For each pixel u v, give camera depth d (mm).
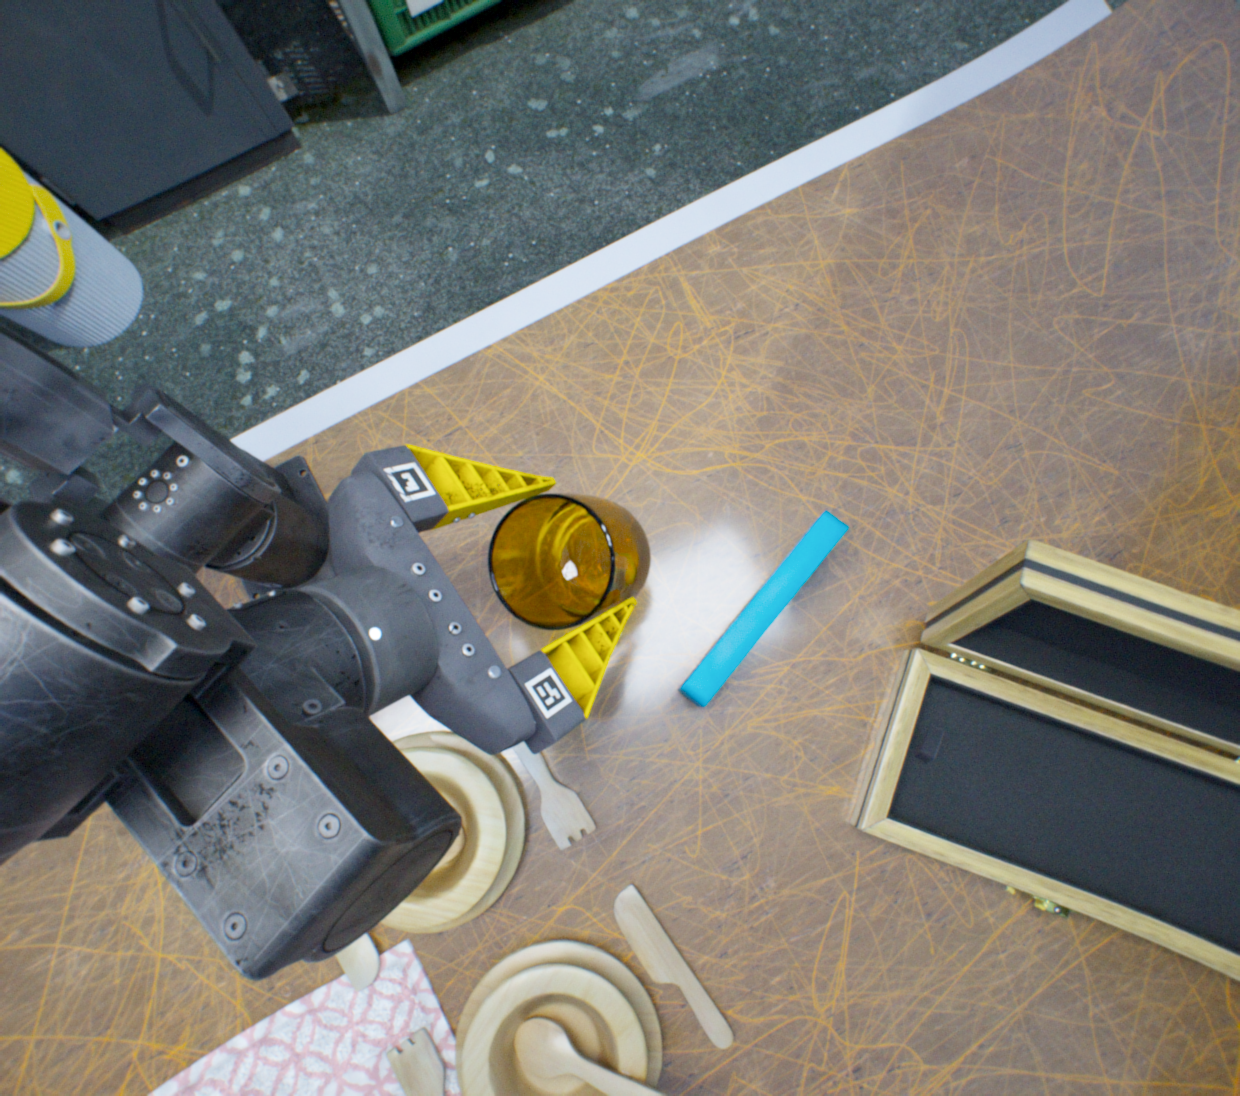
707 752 519
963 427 560
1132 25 620
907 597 537
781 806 512
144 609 164
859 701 524
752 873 504
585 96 1615
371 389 578
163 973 499
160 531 403
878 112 616
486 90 1624
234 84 1400
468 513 370
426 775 488
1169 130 603
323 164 1597
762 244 592
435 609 305
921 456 557
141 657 163
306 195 1583
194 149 1463
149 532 401
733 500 553
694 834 509
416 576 307
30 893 511
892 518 548
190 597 197
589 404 570
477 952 498
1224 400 560
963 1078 478
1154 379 564
